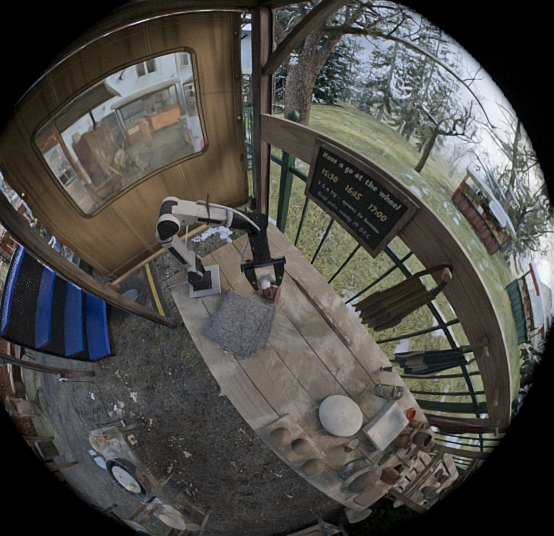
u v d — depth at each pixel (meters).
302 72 1.645
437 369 0.277
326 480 0.284
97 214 2.373
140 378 1.161
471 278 0.172
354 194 0.390
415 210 0.253
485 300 0.136
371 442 0.366
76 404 0.738
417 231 0.280
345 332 0.634
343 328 0.652
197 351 1.352
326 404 0.474
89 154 1.056
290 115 0.527
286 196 0.946
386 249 0.542
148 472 0.401
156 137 4.450
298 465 0.348
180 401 1.104
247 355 0.605
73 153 3.431
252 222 0.449
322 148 0.383
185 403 1.100
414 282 0.308
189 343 1.384
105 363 1.162
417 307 0.316
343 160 0.354
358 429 0.401
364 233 0.430
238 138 0.978
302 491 0.575
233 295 0.692
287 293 0.734
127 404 0.984
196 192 2.401
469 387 0.205
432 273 0.278
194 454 0.820
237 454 0.865
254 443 0.936
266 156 0.674
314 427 0.451
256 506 0.453
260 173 0.744
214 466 0.766
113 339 1.317
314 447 0.392
